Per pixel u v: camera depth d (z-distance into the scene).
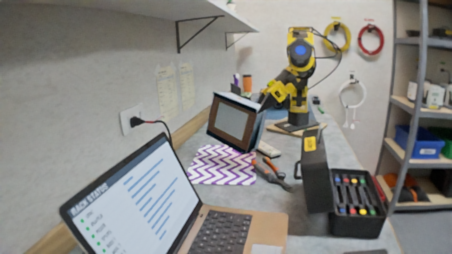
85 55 0.469
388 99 1.694
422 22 1.035
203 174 0.721
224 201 0.586
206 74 1.283
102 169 0.546
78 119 0.466
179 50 0.928
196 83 1.148
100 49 0.514
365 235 0.398
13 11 0.275
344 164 0.714
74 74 0.444
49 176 0.387
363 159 1.930
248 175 0.699
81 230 0.260
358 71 1.707
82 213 0.272
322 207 0.413
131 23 0.620
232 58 1.871
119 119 0.609
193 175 0.718
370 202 0.456
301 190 0.604
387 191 1.659
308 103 1.549
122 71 0.607
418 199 1.426
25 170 0.333
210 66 1.343
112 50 0.558
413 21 1.405
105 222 0.300
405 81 1.594
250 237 0.440
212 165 0.776
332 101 1.857
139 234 0.349
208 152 0.877
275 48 1.853
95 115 0.519
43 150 0.375
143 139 0.728
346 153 0.790
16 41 0.295
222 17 0.881
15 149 0.313
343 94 1.809
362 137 1.872
